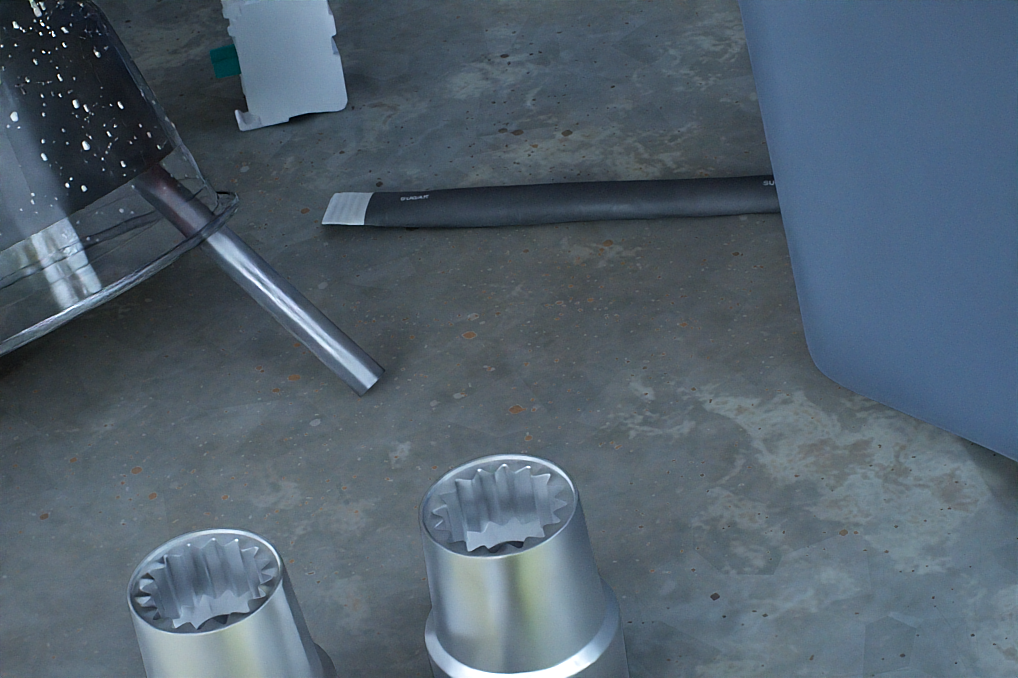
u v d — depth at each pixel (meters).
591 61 0.550
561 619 0.361
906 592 0.397
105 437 0.463
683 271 0.479
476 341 0.470
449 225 0.499
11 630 0.421
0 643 0.419
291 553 0.428
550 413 0.449
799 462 0.427
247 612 0.350
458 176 0.519
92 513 0.445
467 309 0.479
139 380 0.476
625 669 0.378
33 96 0.425
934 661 0.383
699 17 0.559
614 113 0.530
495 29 0.568
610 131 0.524
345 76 0.560
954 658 0.383
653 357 0.458
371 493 0.438
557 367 0.460
